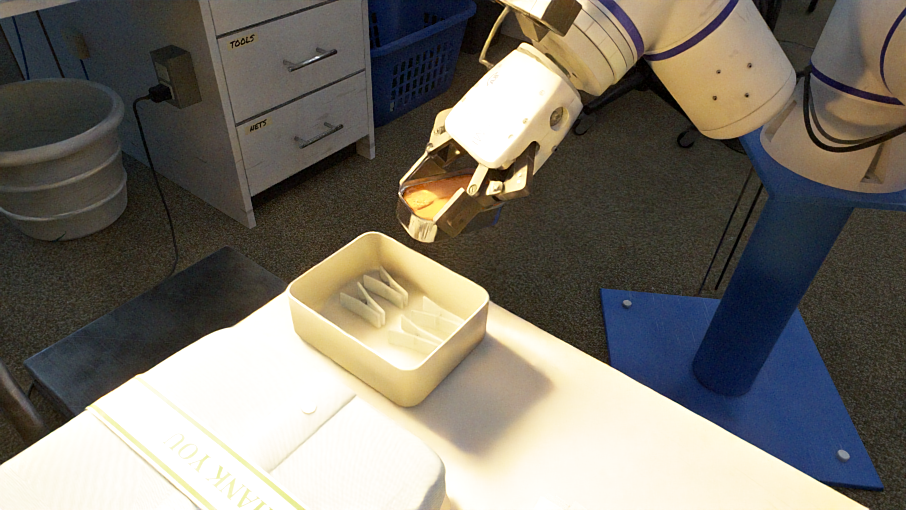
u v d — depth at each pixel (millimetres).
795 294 963
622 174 1722
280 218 1500
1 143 1407
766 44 553
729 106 574
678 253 1463
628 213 1580
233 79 1249
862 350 1250
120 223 1458
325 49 1413
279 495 362
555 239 1484
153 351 1066
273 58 1306
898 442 1087
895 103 725
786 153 814
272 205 1539
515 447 452
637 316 1278
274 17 1265
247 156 1363
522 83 536
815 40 2588
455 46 1964
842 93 750
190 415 401
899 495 1009
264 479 369
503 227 1511
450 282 530
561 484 432
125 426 391
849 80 738
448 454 446
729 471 446
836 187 787
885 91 717
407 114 1938
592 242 1481
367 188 1615
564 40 509
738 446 462
